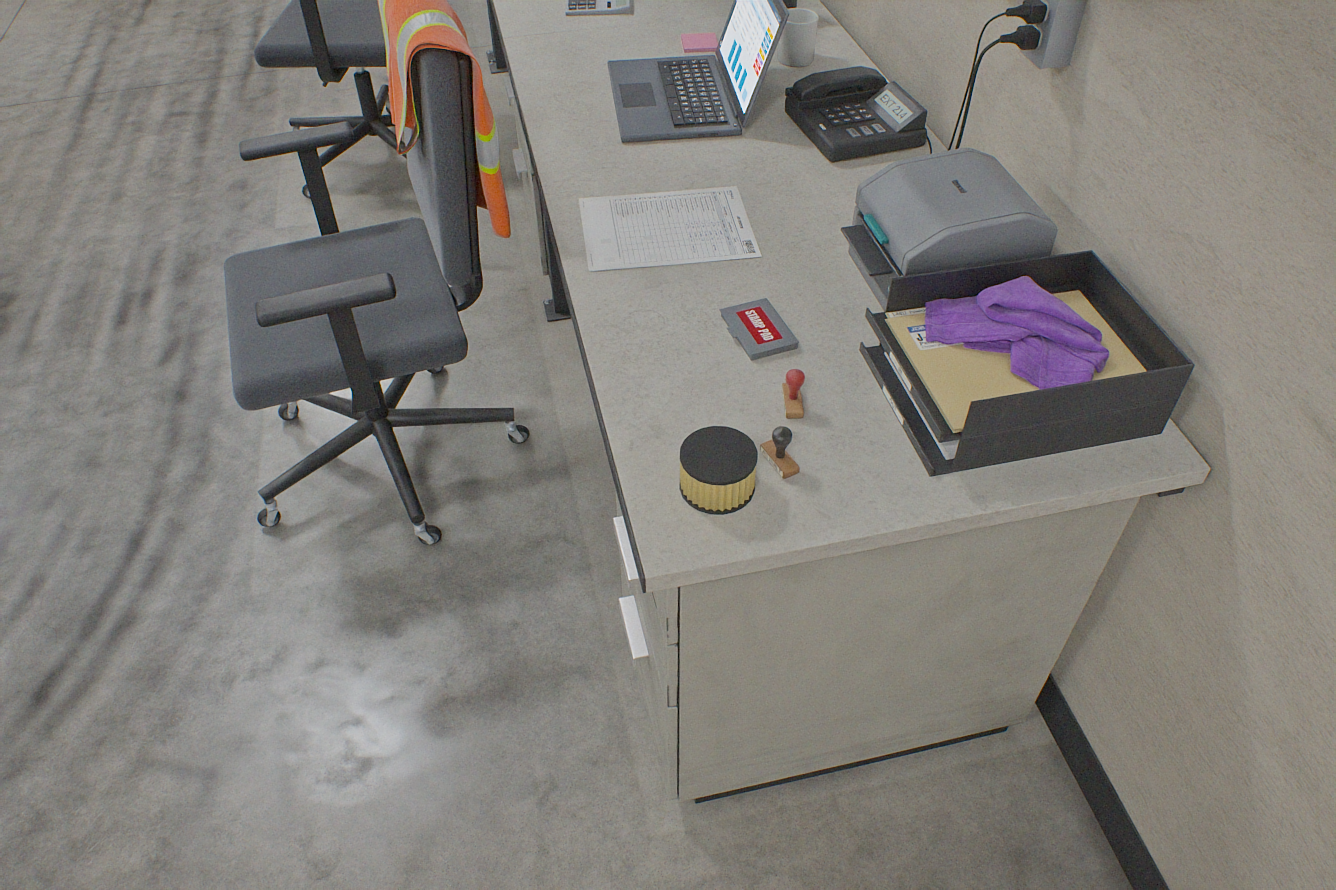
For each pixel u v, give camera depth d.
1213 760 1.366
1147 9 1.246
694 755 1.572
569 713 1.852
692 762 1.588
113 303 2.730
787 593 1.302
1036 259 1.386
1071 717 1.735
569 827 1.699
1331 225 1.026
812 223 1.667
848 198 1.721
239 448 2.334
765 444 1.286
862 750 1.705
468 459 2.307
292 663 1.926
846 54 2.122
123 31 4.025
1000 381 1.281
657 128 1.862
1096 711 1.656
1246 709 1.283
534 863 1.656
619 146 1.847
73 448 2.336
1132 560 1.488
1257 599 1.232
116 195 3.125
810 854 1.665
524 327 2.642
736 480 1.183
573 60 2.103
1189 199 1.235
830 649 1.432
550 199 1.721
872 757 1.736
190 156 3.290
